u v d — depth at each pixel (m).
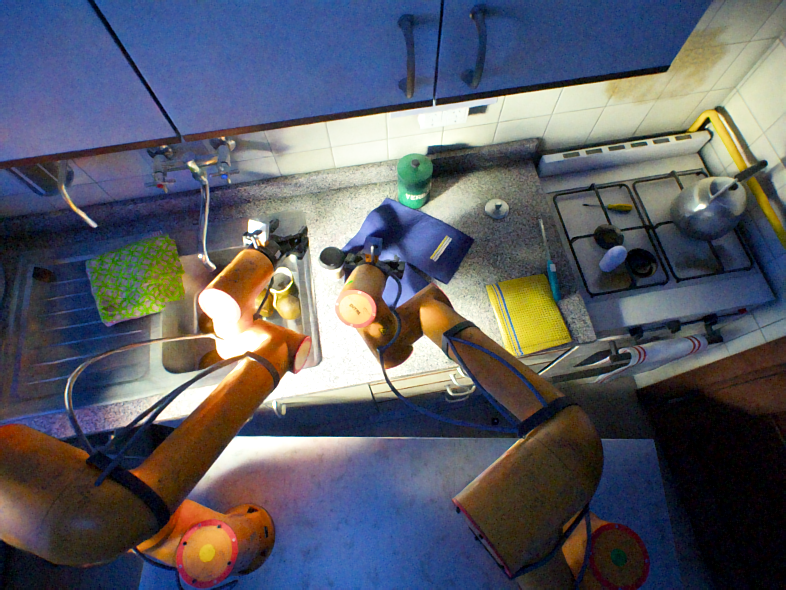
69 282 1.200
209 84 0.592
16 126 0.598
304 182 1.246
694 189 1.178
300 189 1.272
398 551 1.030
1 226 1.188
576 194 1.342
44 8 0.472
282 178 1.232
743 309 1.247
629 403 1.947
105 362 1.117
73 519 0.500
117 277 1.133
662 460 1.859
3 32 0.487
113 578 1.714
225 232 1.247
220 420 0.665
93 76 0.552
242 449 1.117
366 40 0.574
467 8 0.558
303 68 0.595
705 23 1.017
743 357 1.347
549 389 0.677
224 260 1.274
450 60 0.626
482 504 0.569
